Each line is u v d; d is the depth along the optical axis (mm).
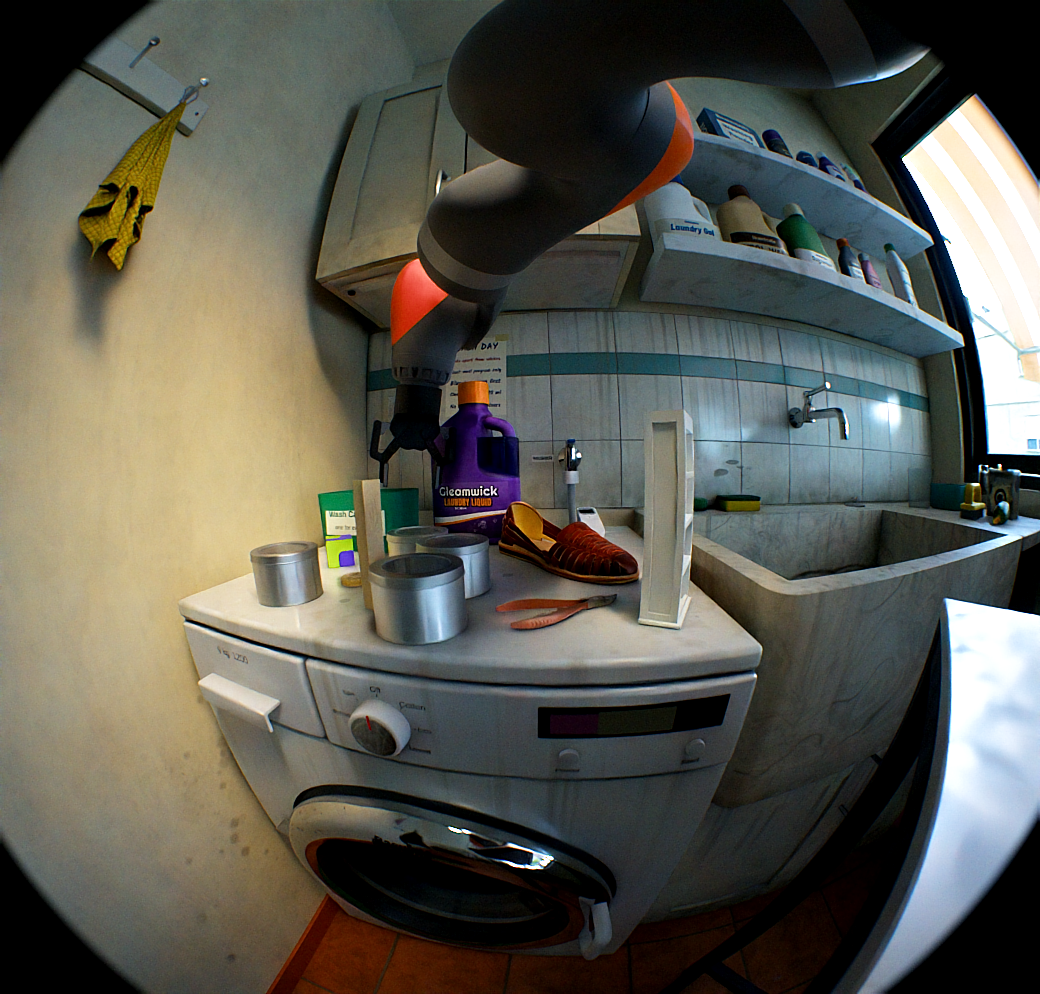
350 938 302
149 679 238
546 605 321
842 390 671
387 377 829
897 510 534
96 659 168
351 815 236
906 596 197
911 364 601
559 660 228
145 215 169
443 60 677
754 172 485
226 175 267
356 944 290
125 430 236
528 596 356
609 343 755
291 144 367
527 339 778
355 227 509
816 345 671
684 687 214
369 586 313
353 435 794
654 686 220
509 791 245
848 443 684
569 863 227
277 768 288
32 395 97
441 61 679
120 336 202
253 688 268
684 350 733
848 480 694
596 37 66
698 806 226
